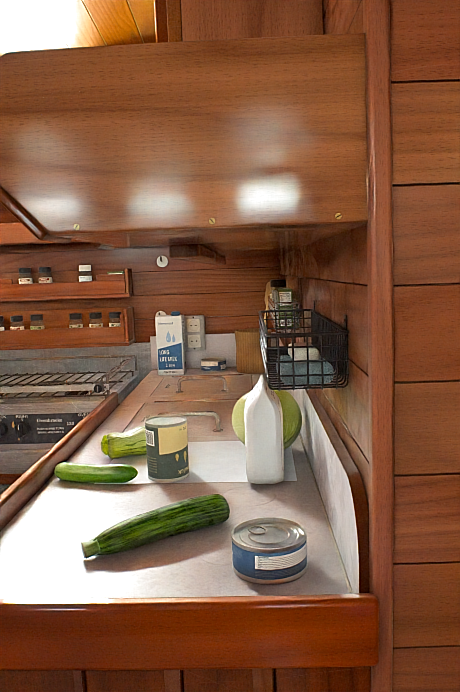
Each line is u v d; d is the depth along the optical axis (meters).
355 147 0.526
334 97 0.522
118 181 0.536
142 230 0.542
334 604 0.552
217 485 0.968
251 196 0.534
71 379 2.066
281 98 0.523
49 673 0.596
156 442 0.983
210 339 2.136
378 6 0.502
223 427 1.327
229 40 0.519
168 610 0.557
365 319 0.591
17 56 0.525
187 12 0.794
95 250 2.123
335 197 0.532
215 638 0.559
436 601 0.572
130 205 0.538
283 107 0.524
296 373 0.696
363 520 0.592
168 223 0.539
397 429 0.552
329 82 0.520
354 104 0.522
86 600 0.568
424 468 0.556
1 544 0.777
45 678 0.597
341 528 0.698
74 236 0.576
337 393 0.798
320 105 0.523
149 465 1.001
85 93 0.527
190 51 0.520
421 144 0.521
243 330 2.077
